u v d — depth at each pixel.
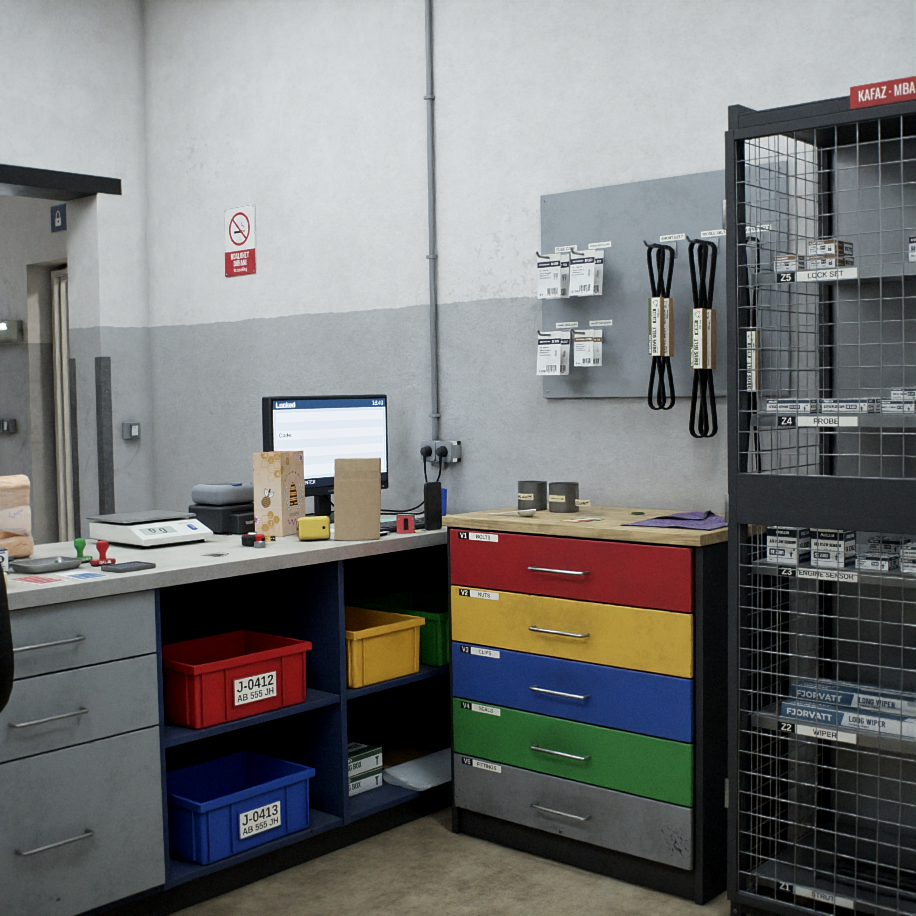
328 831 3.523
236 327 5.009
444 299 4.251
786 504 2.842
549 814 3.411
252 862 3.313
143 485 5.407
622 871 3.292
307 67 4.656
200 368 5.181
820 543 2.897
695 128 3.570
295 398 4.019
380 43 4.395
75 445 5.393
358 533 3.552
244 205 4.933
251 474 4.990
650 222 3.672
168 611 3.854
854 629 3.304
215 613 3.849
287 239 4.776
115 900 2.912
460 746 3.621
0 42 4.843
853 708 2.917
